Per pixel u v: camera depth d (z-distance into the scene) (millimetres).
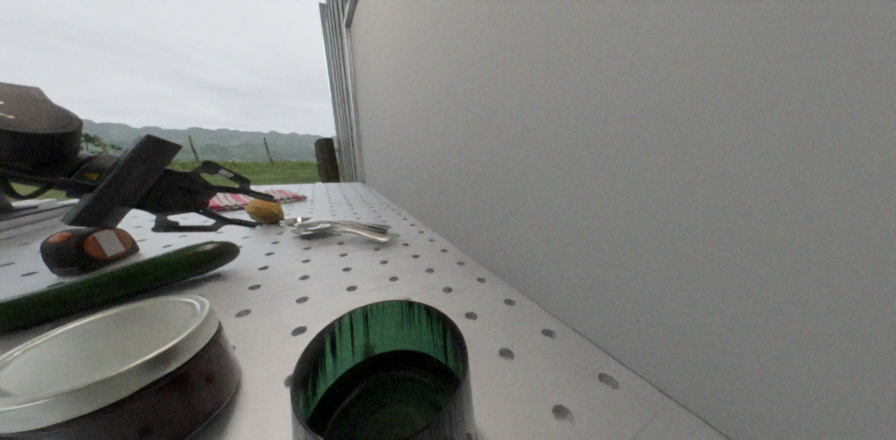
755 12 104
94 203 201
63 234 277
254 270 303
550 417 141
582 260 195
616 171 163
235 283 273
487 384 161
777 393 115
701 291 133
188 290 258
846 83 89
